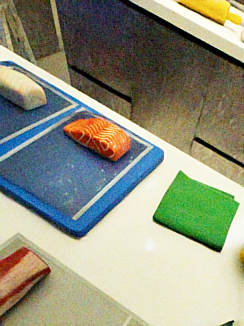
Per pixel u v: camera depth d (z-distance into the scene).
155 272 0.309
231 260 0.344
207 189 0.384
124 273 0.299
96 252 0.304
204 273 0.324
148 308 0.285
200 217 0.353
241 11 1.068
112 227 0.326
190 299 0.302
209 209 0.364
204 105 1.143
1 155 0.320
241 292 0.323
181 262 0.324
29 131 0.351
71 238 0.305
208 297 0.309
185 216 0.348
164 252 0.326
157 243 0.330
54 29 2.033
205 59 0.997
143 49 1.090
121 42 1.116
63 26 1.199
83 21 1.130
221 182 0.415
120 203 0.347
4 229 0.291
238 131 1.155
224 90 1.050
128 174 0.355
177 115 1.252
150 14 0.996
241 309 0.312
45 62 2.056
